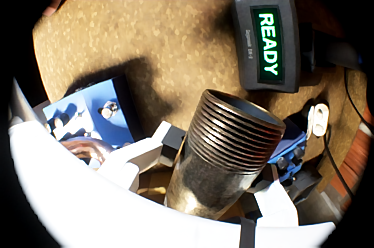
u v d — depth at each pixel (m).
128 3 0.099
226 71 0.143
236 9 0.095
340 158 0.195
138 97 0.150
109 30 0.110
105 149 0.107
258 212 1.049
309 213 0.319
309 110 0.151
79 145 0.095
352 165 0.169
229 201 0.060
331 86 0.156
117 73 0.134
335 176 0.233
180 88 0.149
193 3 0.106
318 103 0.149
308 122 0.158
